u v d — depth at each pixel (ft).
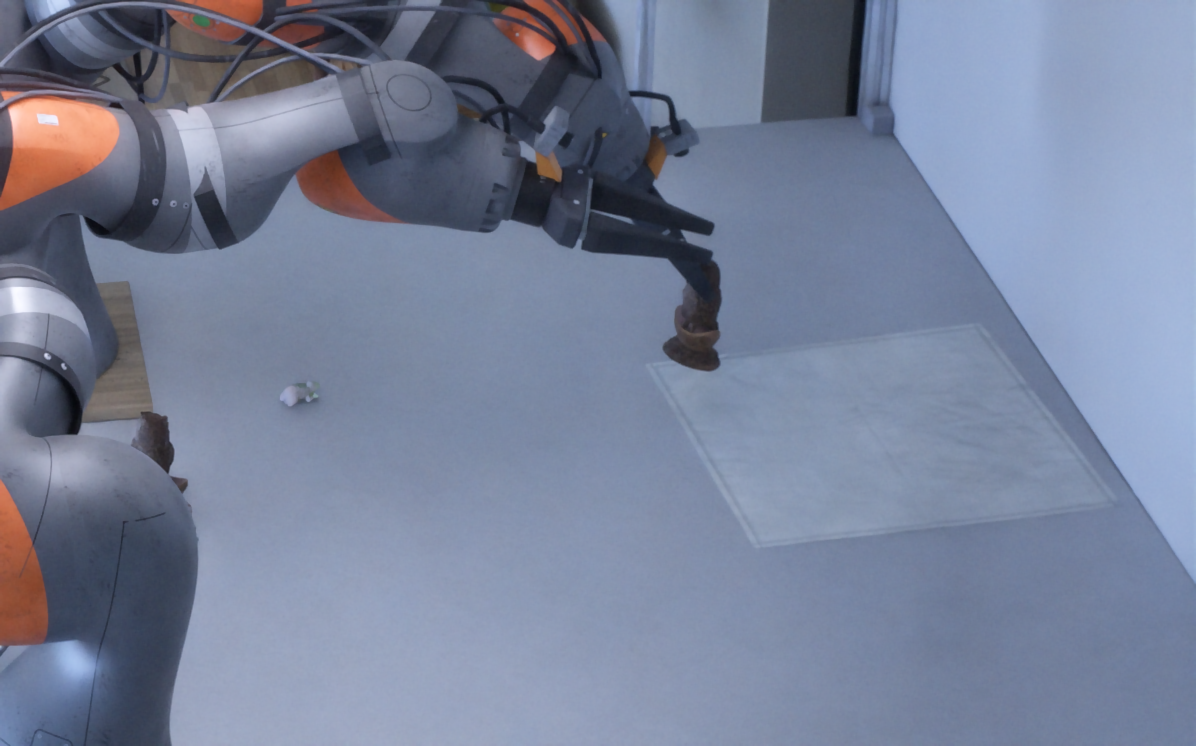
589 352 12.473
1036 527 11.332
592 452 11.857
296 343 12.614
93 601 8.991
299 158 10.129
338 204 10.407
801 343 12.473
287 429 12.072
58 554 8.919
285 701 10.622
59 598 8.961
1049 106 12.036
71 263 12.183
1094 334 11.761
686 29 17.645
